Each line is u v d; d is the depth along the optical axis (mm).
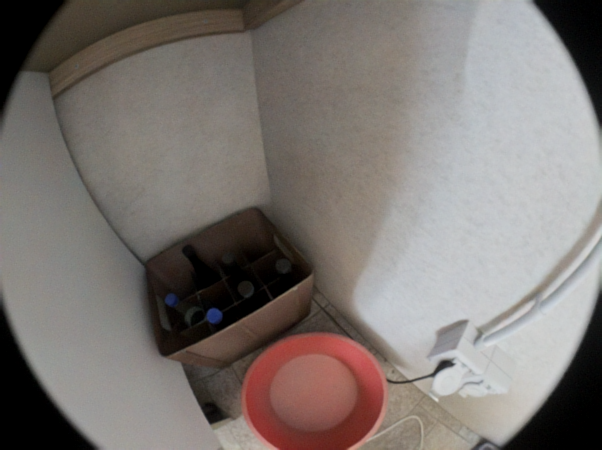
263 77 361
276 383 378
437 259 197
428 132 152
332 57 200
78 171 212
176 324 368
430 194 180
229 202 551
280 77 313
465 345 134
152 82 253
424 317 242
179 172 406
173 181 406
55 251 99
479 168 118
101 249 235
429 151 161
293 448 173
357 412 272
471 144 117
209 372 388
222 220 567
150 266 402
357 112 219
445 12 63
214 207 525
